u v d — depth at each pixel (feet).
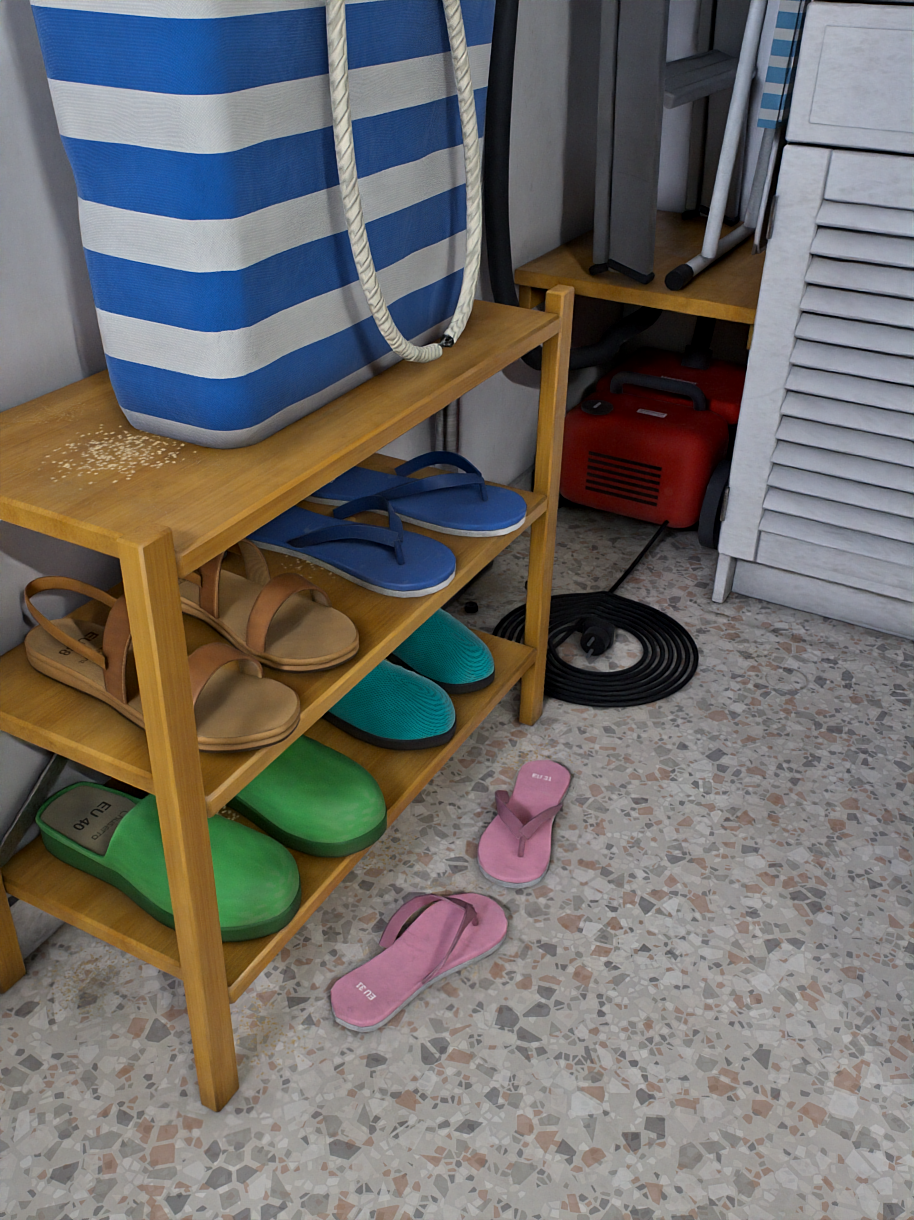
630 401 5.979
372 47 2.744
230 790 2.750
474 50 3.203
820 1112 3.207
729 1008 3.498
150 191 2.448
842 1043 3.403
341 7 2.492
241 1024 3.406
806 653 5.179
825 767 4.493
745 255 5.724
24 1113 3.148
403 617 3.380
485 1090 3.237
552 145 5.438
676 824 4.192
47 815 3.435
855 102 4.220
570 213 5.838
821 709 4.818
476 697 4.163
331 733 3.963
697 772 4.447
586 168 5.863
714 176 6.143
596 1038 3.394
